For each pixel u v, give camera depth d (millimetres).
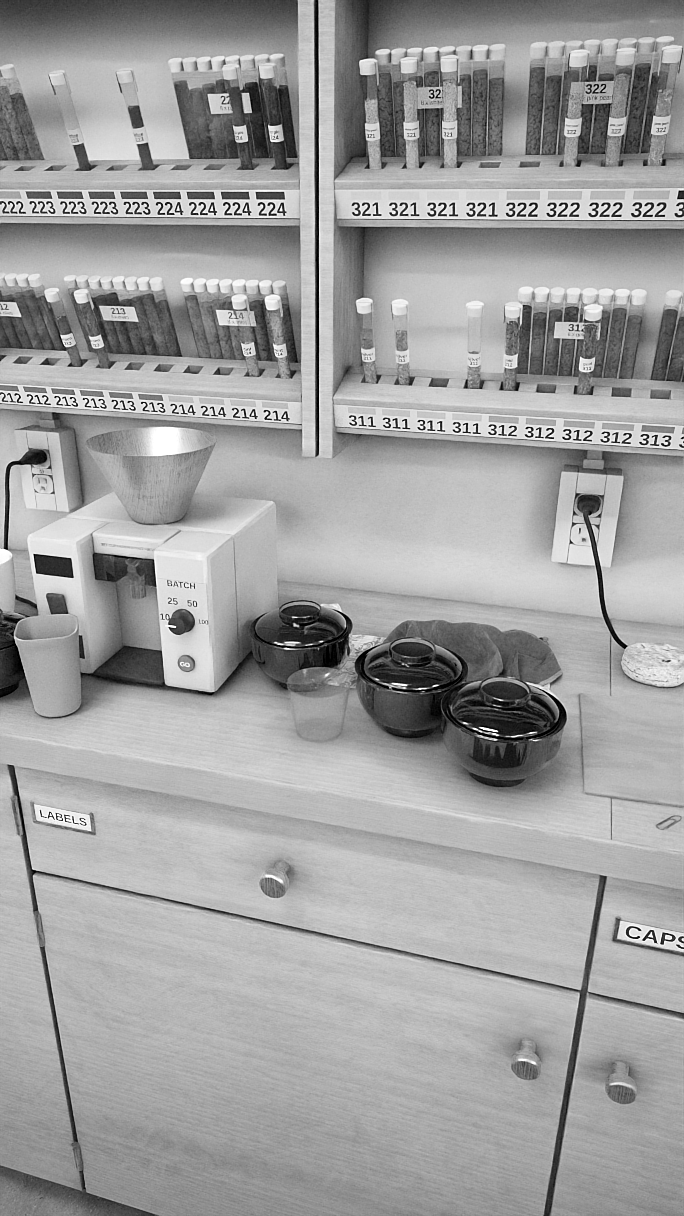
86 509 1044
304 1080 1013
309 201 948
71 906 1005
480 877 829
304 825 864
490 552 1206
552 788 825
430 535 1220
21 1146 1238
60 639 889
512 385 1003
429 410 1003
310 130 919
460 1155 990
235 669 1043
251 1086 1044
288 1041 994
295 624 958
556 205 890
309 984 948
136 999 1040
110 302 1106
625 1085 838
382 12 974
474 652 1021
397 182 915
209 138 1019
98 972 1039
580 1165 943
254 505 1066
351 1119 1018
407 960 895
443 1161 1002
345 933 906
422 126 950
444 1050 931
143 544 951
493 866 820
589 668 1055
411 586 1260
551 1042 885
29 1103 1190
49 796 947
